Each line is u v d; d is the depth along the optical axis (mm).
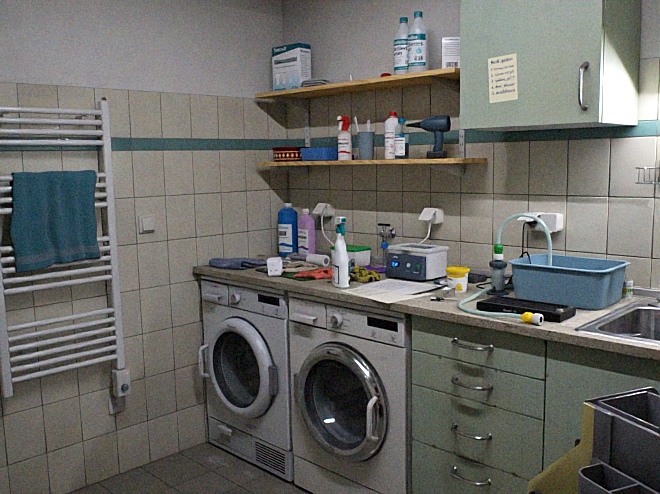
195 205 3044
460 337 2056
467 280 2345
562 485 923
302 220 3210
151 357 2940
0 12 2382
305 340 2576
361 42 2984
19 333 2517
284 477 2769
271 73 3312
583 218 2330
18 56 2440
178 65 2929
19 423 2542
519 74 2111
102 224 2727
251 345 2751
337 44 3090
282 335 2673
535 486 981
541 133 2408
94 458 2779
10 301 2484
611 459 837
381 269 2848
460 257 2722
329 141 3186
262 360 2718
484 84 2205
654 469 773
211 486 2750
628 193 2209
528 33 2074
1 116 2363
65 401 2669
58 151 2570
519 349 1912
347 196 3141
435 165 2523
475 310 2009
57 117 2556
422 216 2735
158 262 2929
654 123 2126
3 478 2513
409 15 2779
